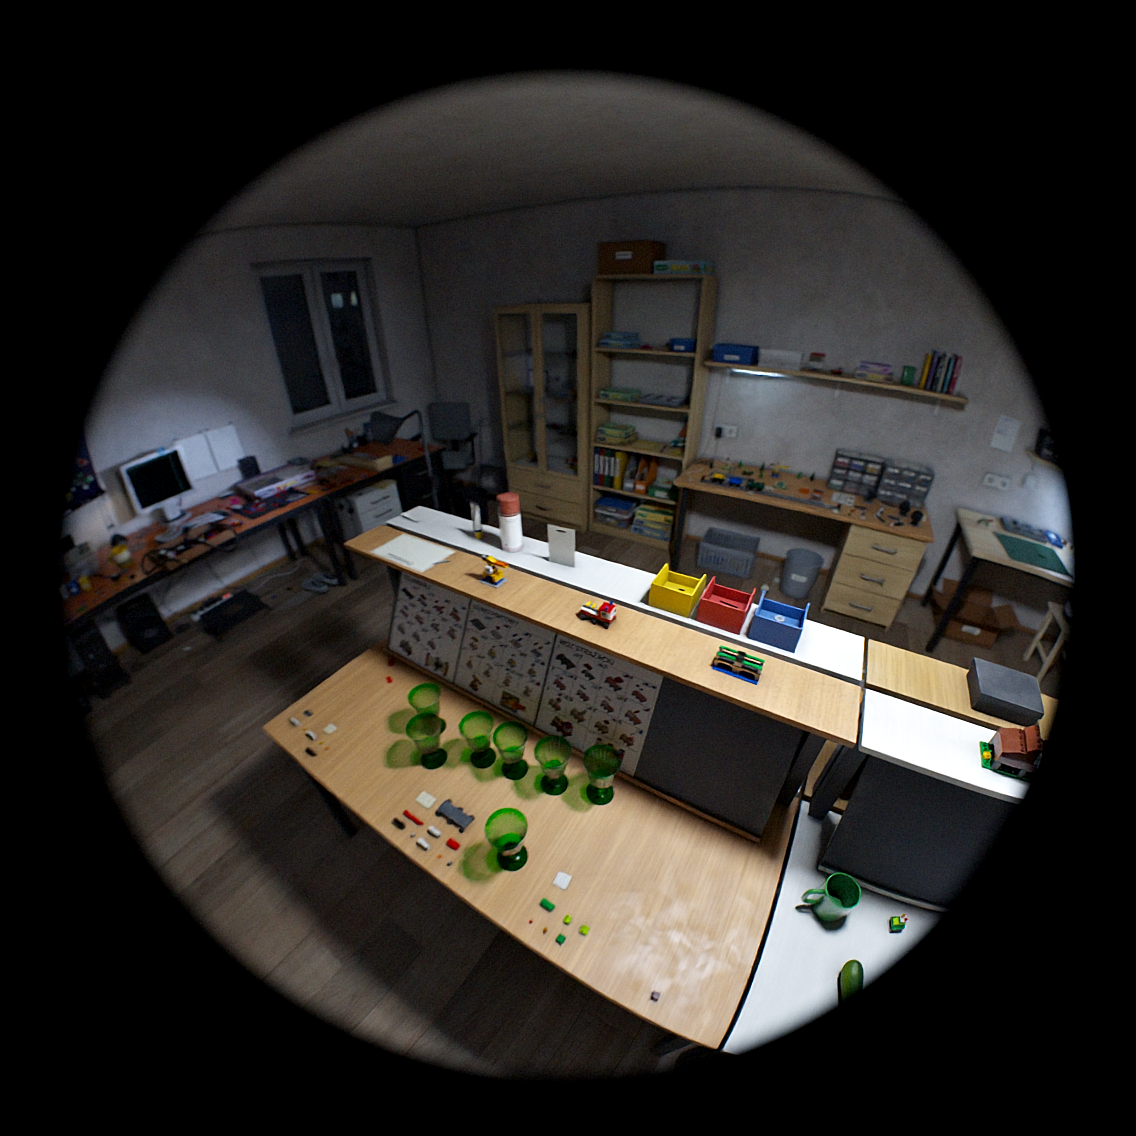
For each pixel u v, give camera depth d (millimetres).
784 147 1563
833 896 895
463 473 4956
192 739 2109
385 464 3302
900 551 2456
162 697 2343
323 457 3641
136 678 2458
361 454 3654
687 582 1176
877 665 922
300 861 1636
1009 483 2368
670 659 960
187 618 2986
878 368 2388
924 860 845
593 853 1024
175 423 2650
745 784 1041
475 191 2598
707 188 2510
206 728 2176
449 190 2519
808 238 2377
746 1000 742
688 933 866
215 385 2802
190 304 2465
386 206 2783
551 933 876
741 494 2803
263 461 3273
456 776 1203
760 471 3153
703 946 841
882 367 2372
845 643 986
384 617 2987
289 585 3334
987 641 2544
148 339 2310
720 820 1063
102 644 2167
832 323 2547
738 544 3629
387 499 3536
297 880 1570
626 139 1683
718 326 2918
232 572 3293
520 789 1170
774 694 869
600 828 1076
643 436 3586
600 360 3275
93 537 2360
